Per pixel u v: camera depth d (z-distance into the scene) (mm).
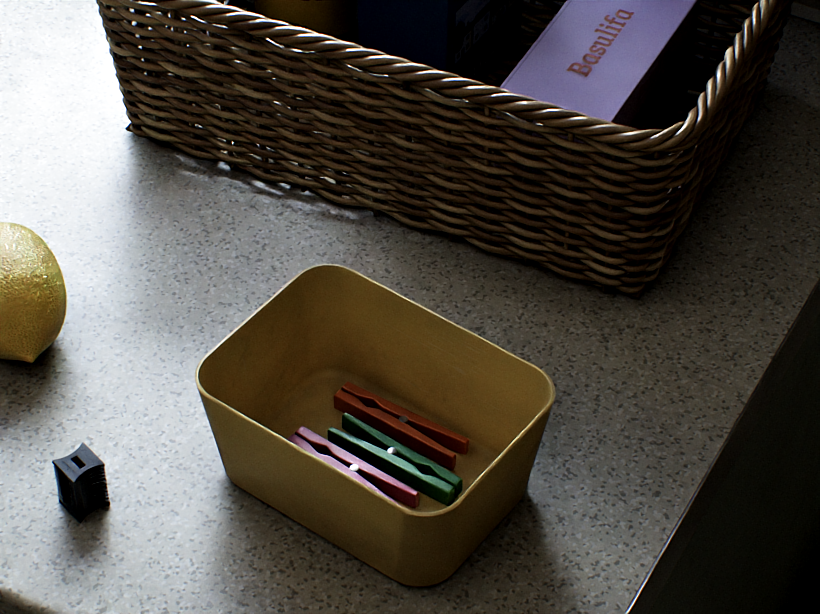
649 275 1099
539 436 969
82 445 990
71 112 1215
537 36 1258
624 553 986
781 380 1129
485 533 982
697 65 1244
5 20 1277
